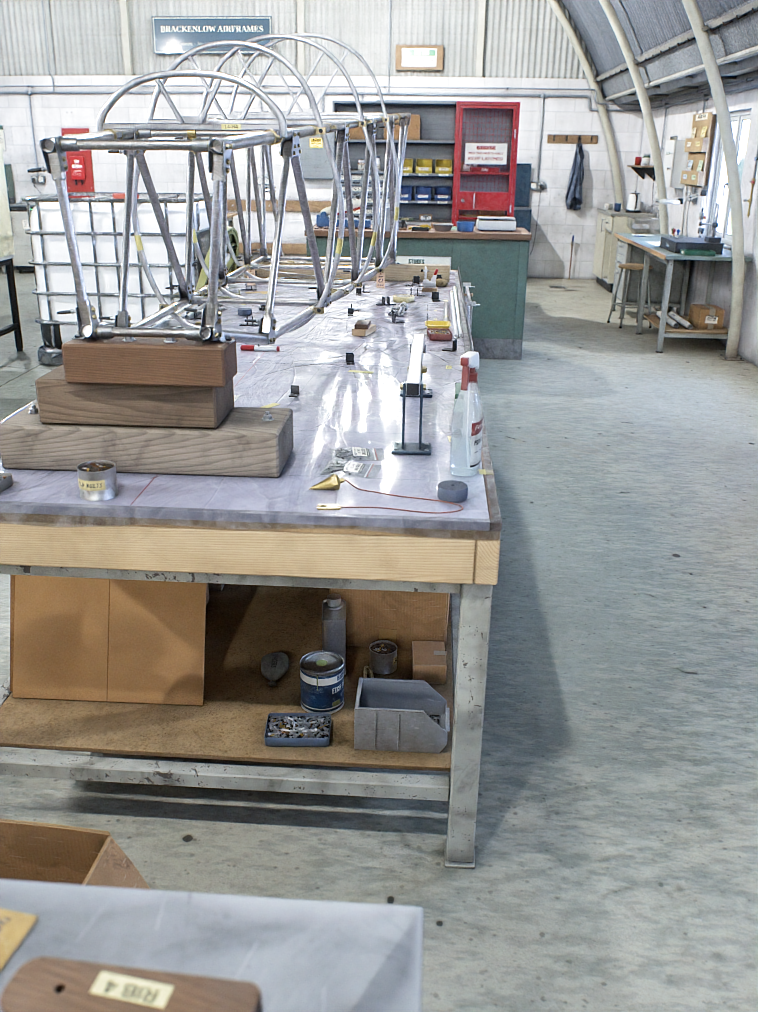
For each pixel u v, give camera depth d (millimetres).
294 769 1996
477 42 10812
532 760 2366
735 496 4238
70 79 11246
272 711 2182
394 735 2025
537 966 1758
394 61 11037
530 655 2866
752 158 7133
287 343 3208
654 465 4650
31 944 766
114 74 11287
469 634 1793
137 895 820
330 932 784
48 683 2210
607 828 2127
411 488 1833
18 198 11828
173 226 6216
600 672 2775
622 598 3243
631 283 8771
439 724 2126
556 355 7186
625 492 4269
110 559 1751
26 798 2198
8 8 11085
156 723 2128
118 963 750
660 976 1737
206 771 1985
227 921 794
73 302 6466
